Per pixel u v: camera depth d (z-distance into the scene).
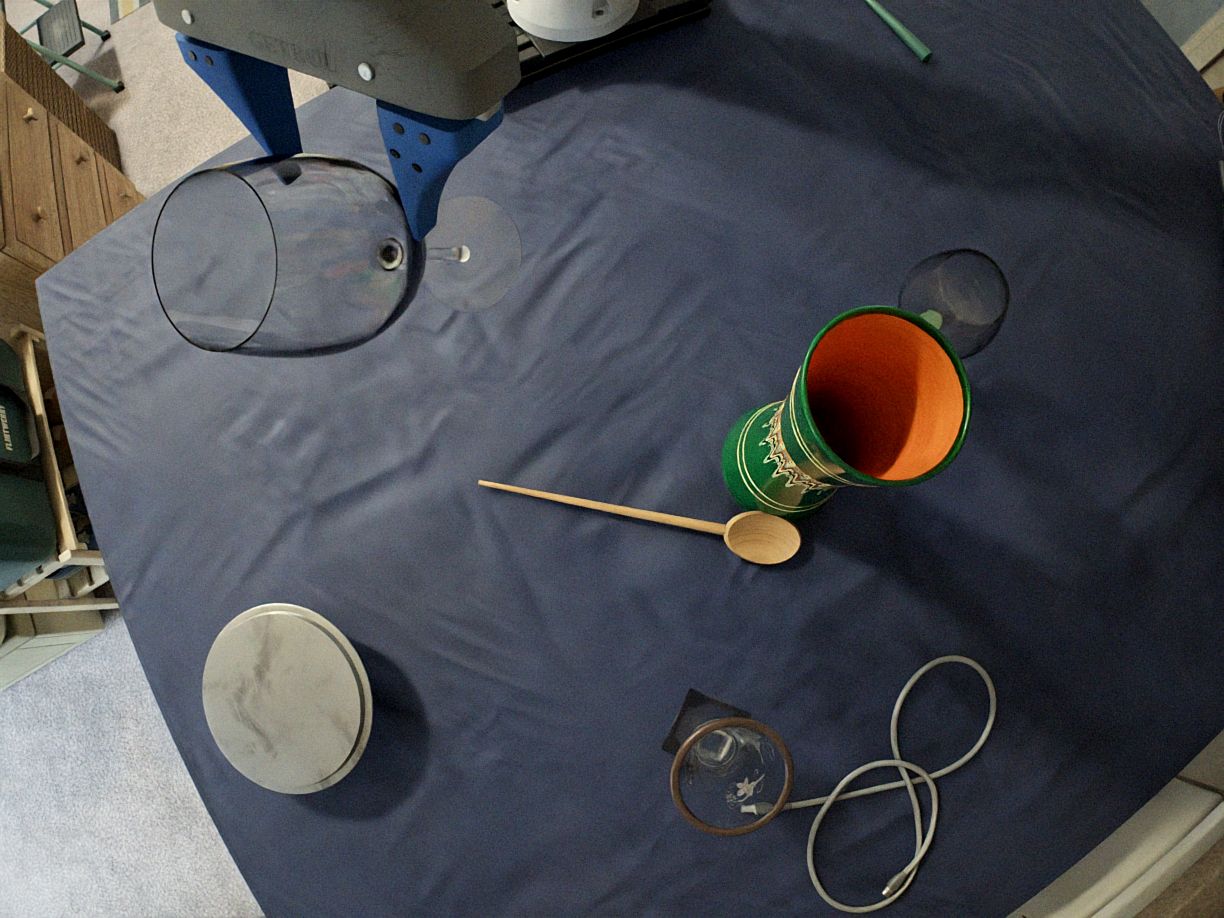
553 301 0.613
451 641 0.566
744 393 0.600
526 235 0.624
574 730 0.554
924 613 0.570
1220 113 0.671
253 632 0.515
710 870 0.534
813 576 0.575
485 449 0.592
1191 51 0.965
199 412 0.597
